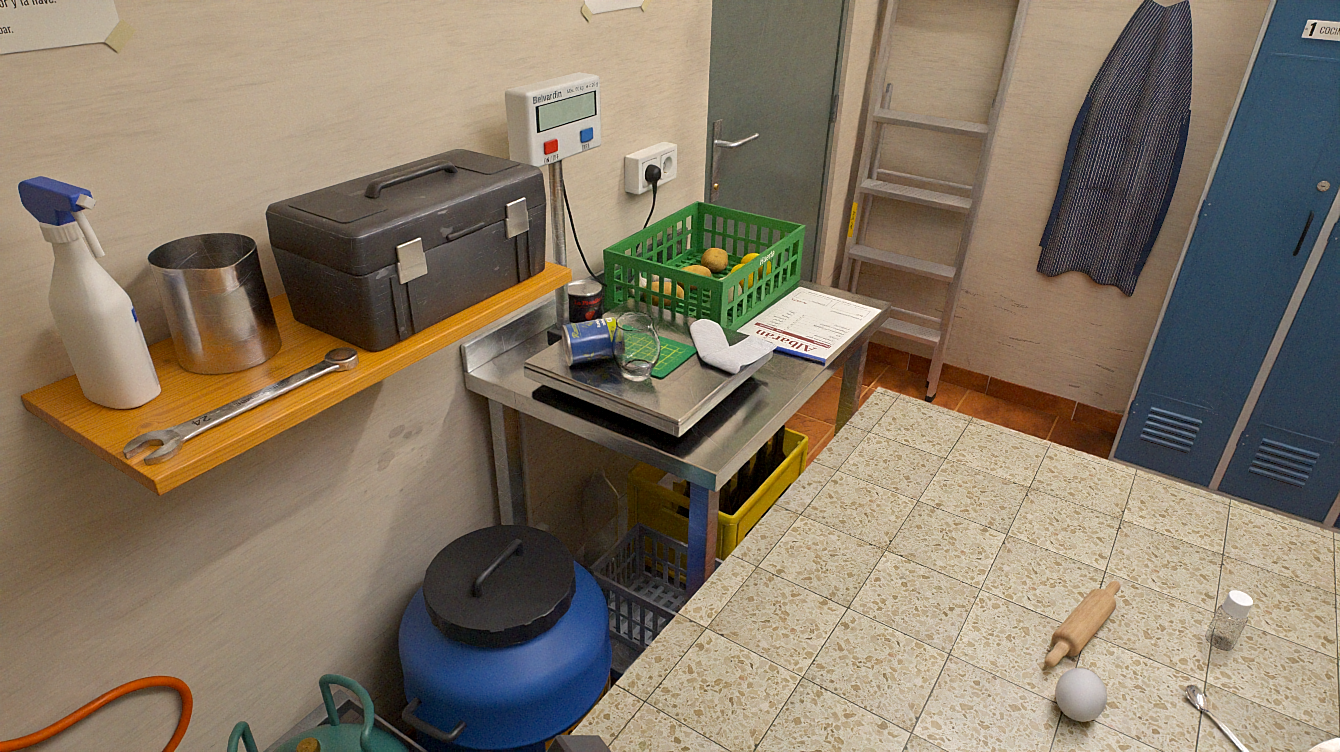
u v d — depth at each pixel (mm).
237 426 951
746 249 2094
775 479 2029
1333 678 1222
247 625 1384
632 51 1792
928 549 1440
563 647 1478
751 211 2561
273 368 1063
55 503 1069
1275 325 2333
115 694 1193
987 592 1356
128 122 1009
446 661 1443
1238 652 1260
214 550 1288
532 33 1529
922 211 3109
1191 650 1261
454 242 1151
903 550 1437
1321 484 2437
